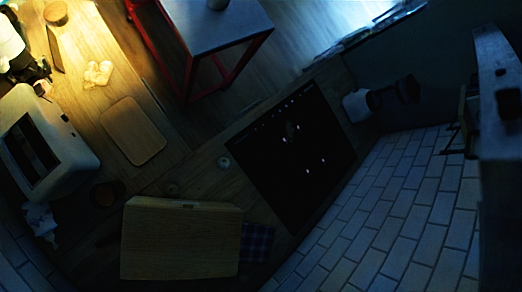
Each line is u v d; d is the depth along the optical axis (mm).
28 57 334
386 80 953
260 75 1869
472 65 578
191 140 1529
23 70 349
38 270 350
